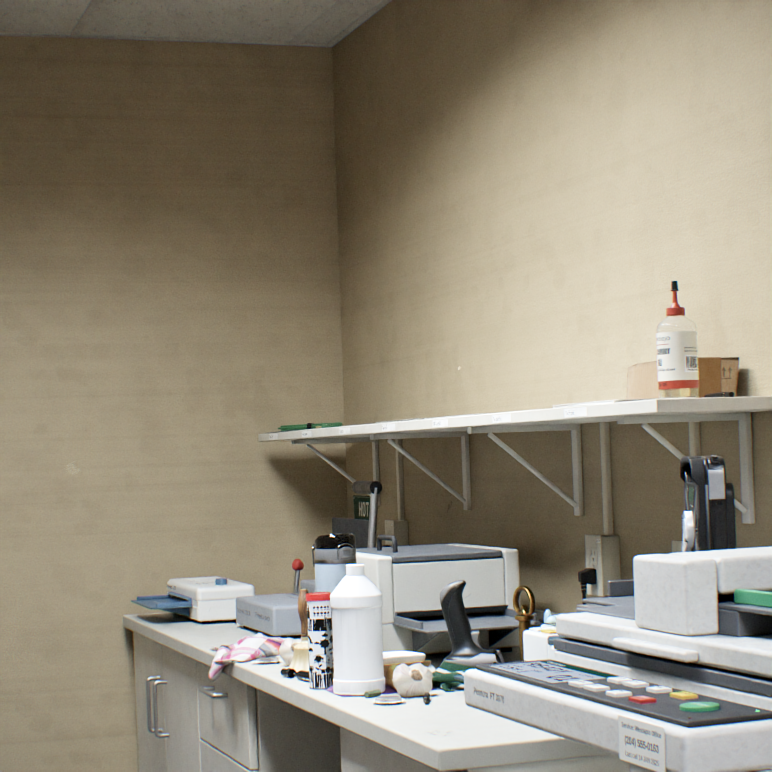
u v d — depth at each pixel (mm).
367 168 4651
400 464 4427
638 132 3168
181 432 4737
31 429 4607
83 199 4682
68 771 4593
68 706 4602
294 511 4829
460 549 3557
